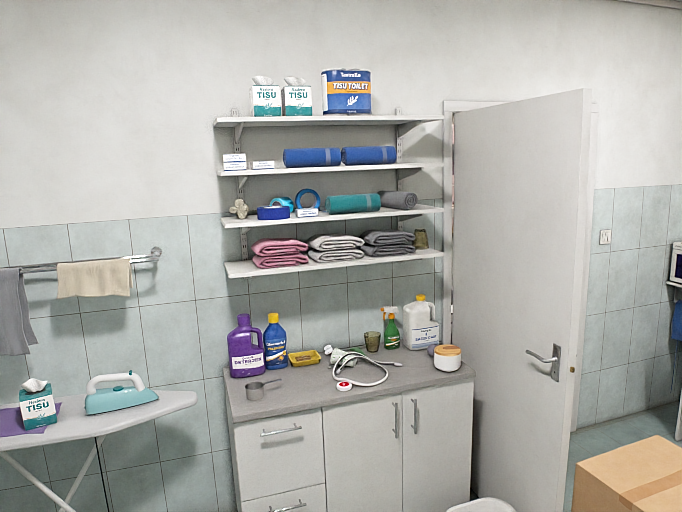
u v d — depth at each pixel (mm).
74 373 2120
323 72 2007
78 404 1959
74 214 2009
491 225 2224
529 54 2540
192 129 2095
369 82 2053
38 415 1771
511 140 2020
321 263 2123
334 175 2329
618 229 2947
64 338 2082
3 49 1823
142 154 2051
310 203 2317
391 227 2469
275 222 1998
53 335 2066
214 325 2278
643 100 2836
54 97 1909
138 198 2077
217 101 2107
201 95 2082
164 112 2048
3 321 1803
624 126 2823
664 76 2856
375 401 2062
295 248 2082
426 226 2530
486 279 2305
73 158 1971
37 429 1765
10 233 1946
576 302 1761
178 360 2255
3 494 2111
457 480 2282
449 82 2427
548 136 1798
